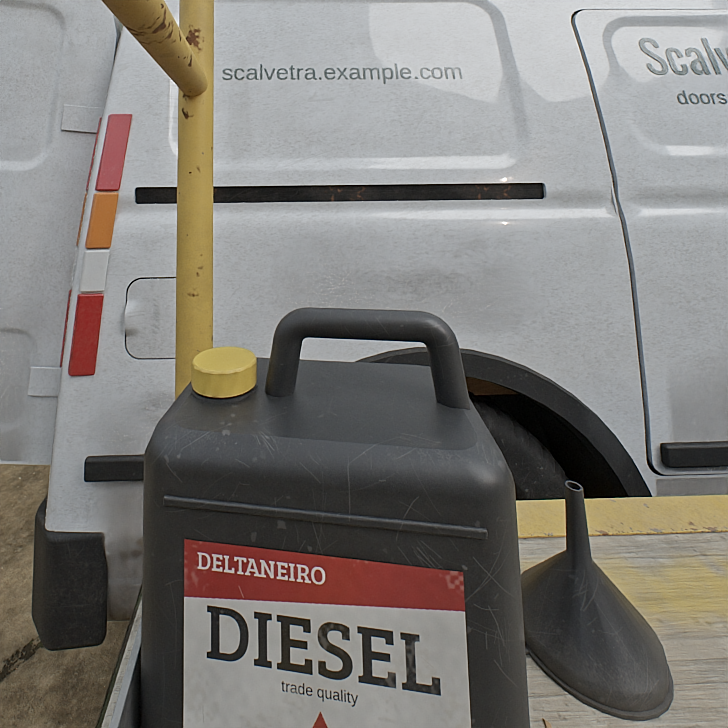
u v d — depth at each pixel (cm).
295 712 25.6
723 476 80.0
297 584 26.3
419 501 25.7
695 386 80.6
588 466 87.3
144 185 84.5
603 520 55.6
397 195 86.2
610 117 90.2
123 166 85.3
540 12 99.4
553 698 36.6
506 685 24.4
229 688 26.3
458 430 29.6
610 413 80.1
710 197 86.7
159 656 27.3
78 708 87.1
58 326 93.9
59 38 100.4
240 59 94.2
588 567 40.8
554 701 36.4
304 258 82.1
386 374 38.5
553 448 100.6
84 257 80.8
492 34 98.0
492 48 96.6
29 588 113.6
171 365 79.1
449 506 25.5
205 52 56.3
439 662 24.7
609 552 51.1
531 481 80.9
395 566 25.5
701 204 86.7
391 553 25.7
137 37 34.2
